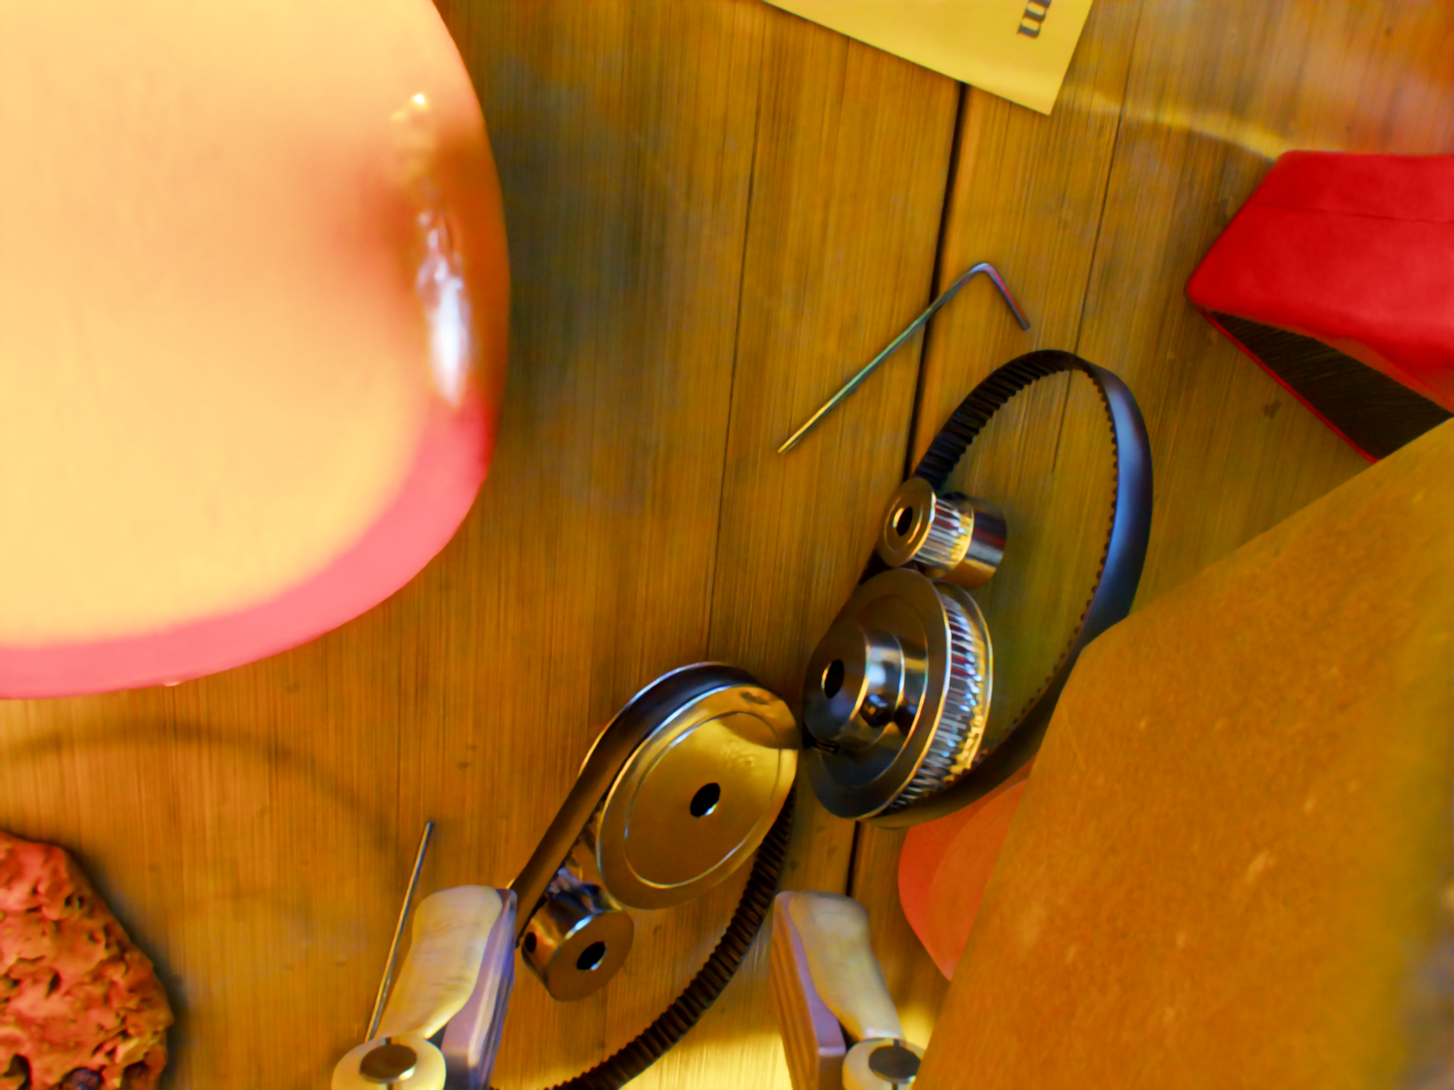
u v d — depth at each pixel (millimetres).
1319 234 192
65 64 115
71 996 192
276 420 131
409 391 136
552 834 192
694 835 205
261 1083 218
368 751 203
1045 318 213
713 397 200
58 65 115
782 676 222
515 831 216
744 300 196
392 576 148
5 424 123
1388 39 214
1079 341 216
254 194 123
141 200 120
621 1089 243
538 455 195
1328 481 243
